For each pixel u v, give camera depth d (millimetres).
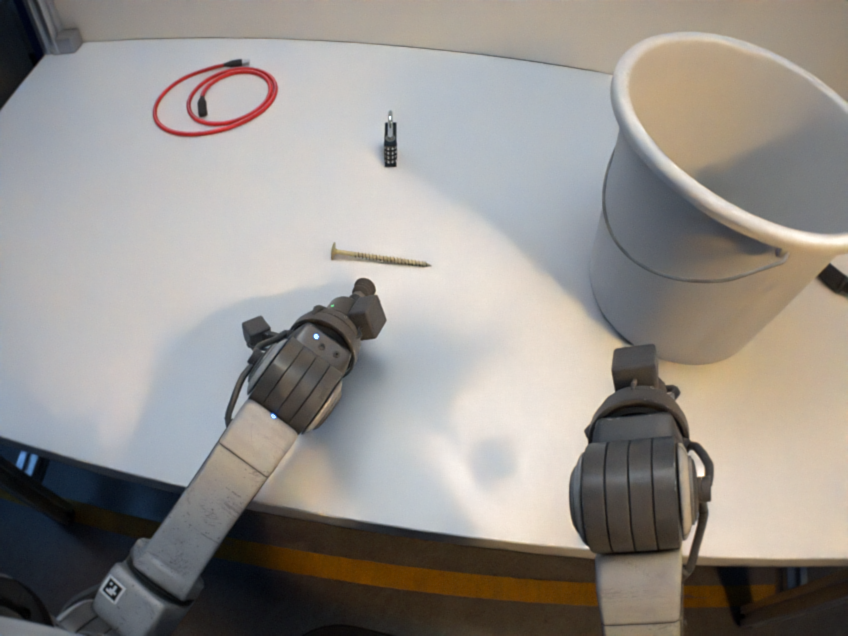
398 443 636
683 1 843
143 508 1298
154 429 632
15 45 1609
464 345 699
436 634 1187
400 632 1187
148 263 748
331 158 851
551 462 629
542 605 1222
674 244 536
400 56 988
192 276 739
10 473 1033
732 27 859
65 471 1329
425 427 646
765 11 819
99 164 845
